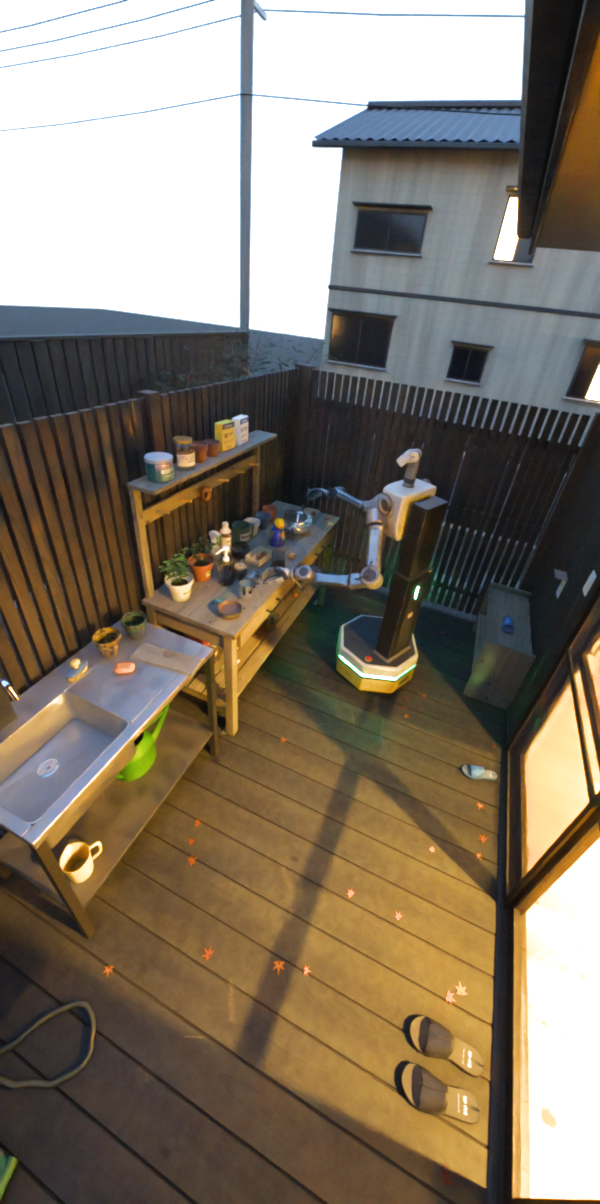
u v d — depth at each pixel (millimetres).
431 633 3360
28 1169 1160
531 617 2893
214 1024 1438
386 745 2451
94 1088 1293
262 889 1789
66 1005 1428
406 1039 1454
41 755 1549
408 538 2259
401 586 2384
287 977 1561
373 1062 1400
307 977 1566
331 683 2812
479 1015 1522
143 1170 1177
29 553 1490
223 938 1639
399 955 1647
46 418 1405
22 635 1558
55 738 1610
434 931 1724
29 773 1491
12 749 1450
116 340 3577
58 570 1642
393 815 2113
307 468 3498
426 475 3138
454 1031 1481
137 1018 1431
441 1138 1277
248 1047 1401
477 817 2145
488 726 2639
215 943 1623
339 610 3495
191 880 1791
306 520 2772
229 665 2089
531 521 3001
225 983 1529
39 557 1539
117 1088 1298
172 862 1840
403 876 1884
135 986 1502
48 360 3084
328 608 3503
